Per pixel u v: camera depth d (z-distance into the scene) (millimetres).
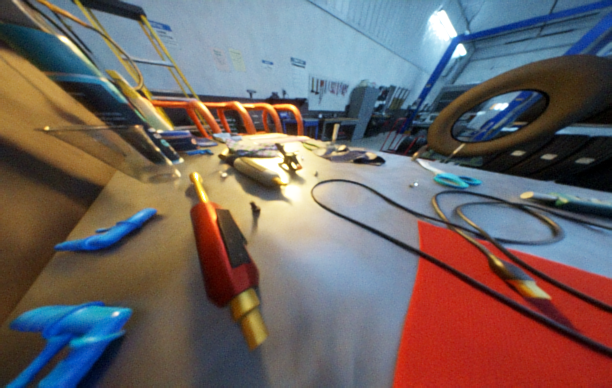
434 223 151
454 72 6749
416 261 112
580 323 79
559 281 95
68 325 68
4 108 188
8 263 103
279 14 1999
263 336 62
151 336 73
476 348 70
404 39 3724
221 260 83
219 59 1939
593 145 1332
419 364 65
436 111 5628
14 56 288
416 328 76
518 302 87
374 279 100
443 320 79
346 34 2741
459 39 4191
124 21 1382
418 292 91
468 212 169
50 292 91
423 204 183
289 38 2249
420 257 114
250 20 1872
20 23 272
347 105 4109
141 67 1613
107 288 93
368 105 4100
